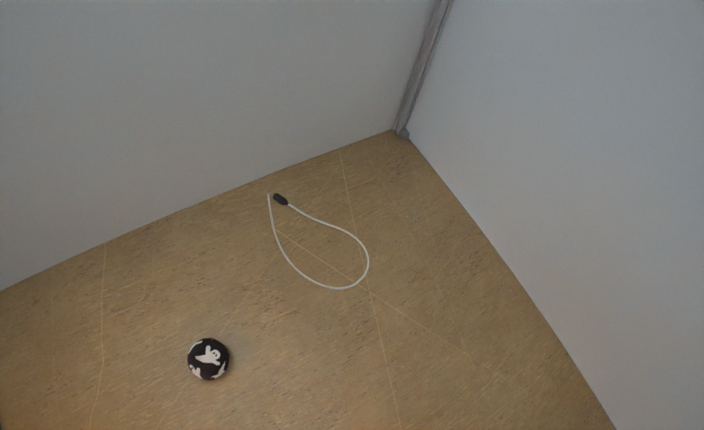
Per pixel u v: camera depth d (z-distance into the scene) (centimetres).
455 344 64.4
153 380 55.0
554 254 61.0
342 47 57.6
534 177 58.9
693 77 30.7
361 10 52.8
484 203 72.6
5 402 47.9
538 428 58.1
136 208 62.7
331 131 75.6
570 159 51.3
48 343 54.5
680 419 44.3
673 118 35.0
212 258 66.6
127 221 64.0
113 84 41.6
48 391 50.7
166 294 62.2
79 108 41.2
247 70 51.9
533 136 55.8
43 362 52.7
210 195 71.8
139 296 61.3
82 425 49.3
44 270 60.4
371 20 55.5
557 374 63.3
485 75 59.1
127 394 53.2
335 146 81.0
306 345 61.4
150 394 53.9
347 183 78.0
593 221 51.5
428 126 78.3
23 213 47.9
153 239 66.7
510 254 71.3
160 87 46.1
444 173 80.1
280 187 75.6
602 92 42.3
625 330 51.7
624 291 50.0
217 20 42.6
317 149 78.4
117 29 36.2
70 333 56.1
